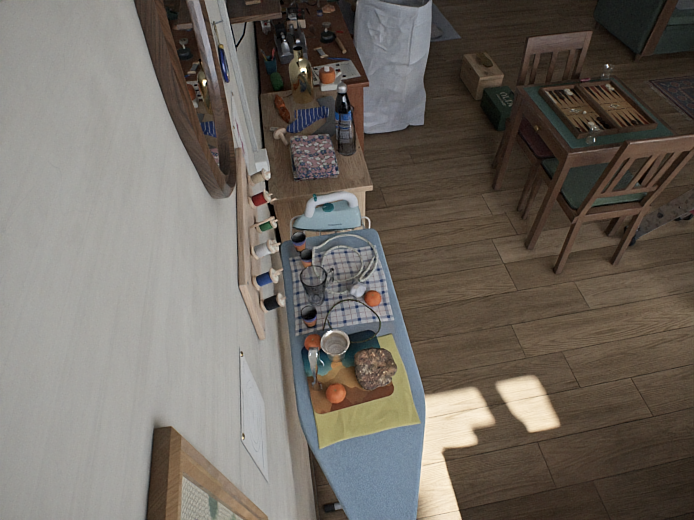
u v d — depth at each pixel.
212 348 0.528
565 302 2.356
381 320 1.340
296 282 1.440
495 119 3.311
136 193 0.358
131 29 0.404
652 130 2.106
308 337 1.269
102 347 0.263
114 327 0.283
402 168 3.084
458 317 2.322
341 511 1.772
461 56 4.051
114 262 0.298
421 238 2.674
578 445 1.896
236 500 0.457
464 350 2.202
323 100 2.156
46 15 0.253
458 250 2.606
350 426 1.144
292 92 2.130
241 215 0.882
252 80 1.958
